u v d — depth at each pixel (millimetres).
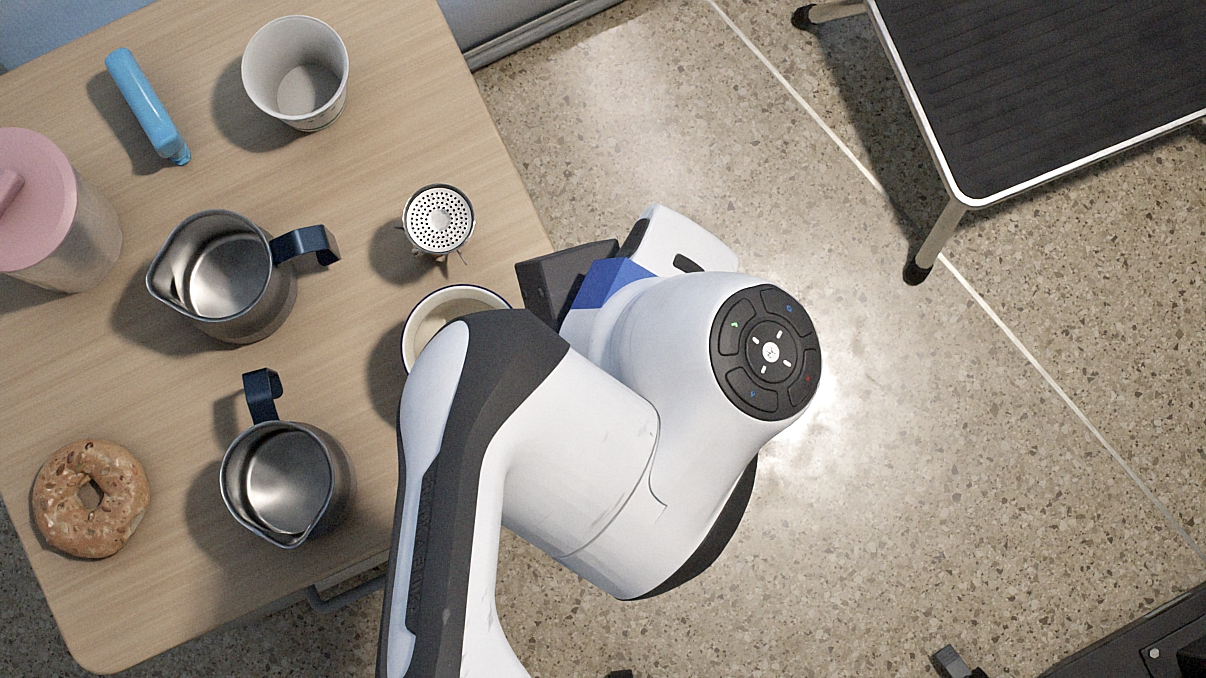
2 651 2079
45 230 1199
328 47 1338
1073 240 2165
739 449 937
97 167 1378
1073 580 2119
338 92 1298
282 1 1396
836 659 2103
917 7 1955
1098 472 2135
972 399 2141
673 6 2185
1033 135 1943
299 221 1378
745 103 2174
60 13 1423
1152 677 2027
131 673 2081
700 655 2100
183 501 1352
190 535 1349
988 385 2143
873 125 2175
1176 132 2184
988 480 2130
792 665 2101
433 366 927
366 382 1365
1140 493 2133
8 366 1360
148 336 1365
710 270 1087
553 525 936
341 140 1385
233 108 1386
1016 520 2126
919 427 2135
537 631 2098
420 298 1373
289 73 1386
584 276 1111
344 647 2091
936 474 2130
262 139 1384
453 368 916
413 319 1278
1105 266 2163
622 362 990
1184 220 2172
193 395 1361
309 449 1357
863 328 2147
